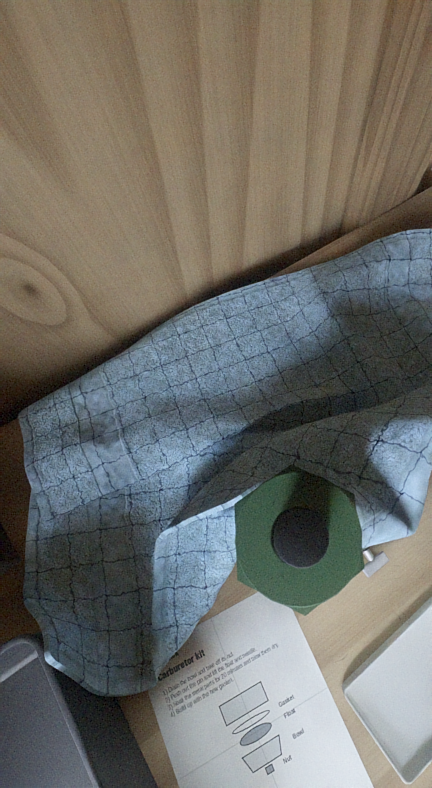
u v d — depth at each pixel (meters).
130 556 0.310
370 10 0.271
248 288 0.398
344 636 0.299
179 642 0.279
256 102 0.278
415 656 0.293
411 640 0.297
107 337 0.397
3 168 0.219
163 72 0.226
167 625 0.280
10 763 0.265
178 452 0.322
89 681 0.250
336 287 0.366
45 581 0.300
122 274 0.338
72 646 0.255
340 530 0.159
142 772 0.254
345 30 0.272
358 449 0.243
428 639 0.297
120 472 0.324
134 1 0.193
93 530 0.316
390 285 0.393
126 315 0.386
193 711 0.280
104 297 0.348
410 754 0.273
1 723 0.272
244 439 0.324
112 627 0.294
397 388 0.332
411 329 0.372
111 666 0.276
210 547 0.295
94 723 0.238
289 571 0.154
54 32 0.185
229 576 0.311
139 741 0.274
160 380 0.362
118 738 0.252
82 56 0.198
